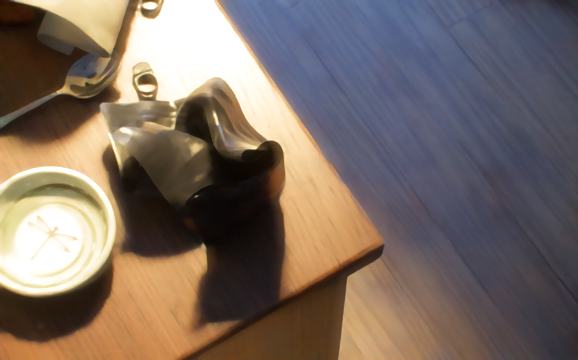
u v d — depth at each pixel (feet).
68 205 3.111
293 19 6.978
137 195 3.059
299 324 3.411
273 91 3.284
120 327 3.011
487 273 6.350
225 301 3.040
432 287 6.318
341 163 6.606
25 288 2.974
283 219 3.131
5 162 3.194
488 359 6.160
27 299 3.039
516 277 6.342
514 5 7.025
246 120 3.181
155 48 3.337
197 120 3.153
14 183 3.090
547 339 6.204
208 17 3.379
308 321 3.432
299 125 3.244
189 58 3.325
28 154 3.204
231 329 3.014
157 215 3.134
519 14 7.000
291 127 3.240
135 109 3.203
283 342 3.455
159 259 3.085
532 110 6.744
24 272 3.035
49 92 3.280
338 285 3.338
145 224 3.124
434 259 6.381
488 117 6.725
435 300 6.289
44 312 3.026
